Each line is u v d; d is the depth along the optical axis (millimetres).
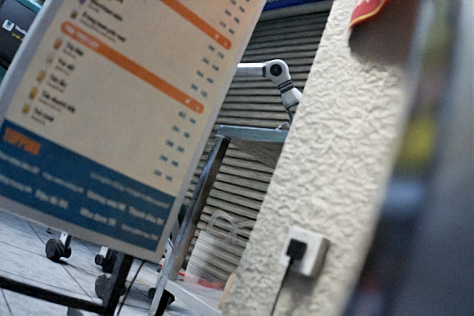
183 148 962
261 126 3374
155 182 922
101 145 822
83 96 780
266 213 946
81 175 798
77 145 785
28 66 691
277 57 3577
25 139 708
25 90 695
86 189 809
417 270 191
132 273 2226
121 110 843
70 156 777
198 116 980
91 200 819
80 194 801
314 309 760
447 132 208
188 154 974
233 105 3762
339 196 828
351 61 943
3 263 1249
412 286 190
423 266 190
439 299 177
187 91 950
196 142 985
